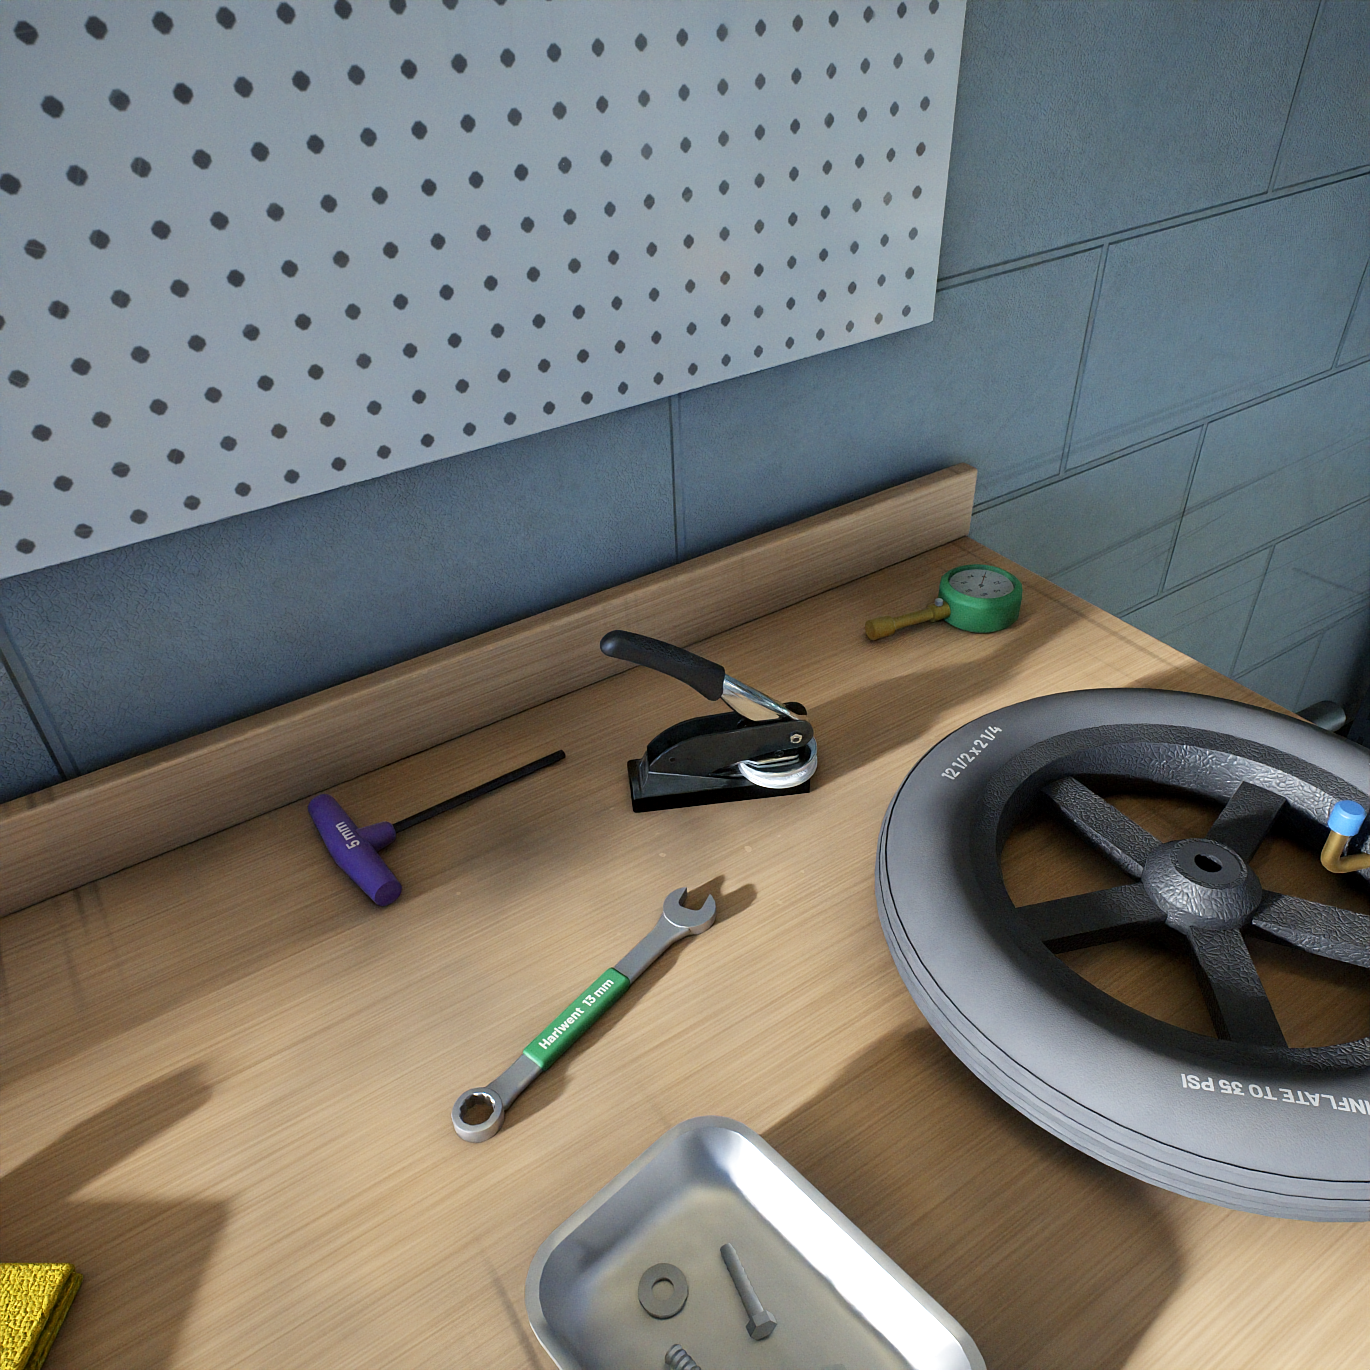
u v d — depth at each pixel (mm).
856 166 671
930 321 770
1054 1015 455
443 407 600
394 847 623
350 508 614
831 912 573
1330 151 950
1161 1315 412
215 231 498
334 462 581
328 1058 513
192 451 539
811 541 790
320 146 504
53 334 484
